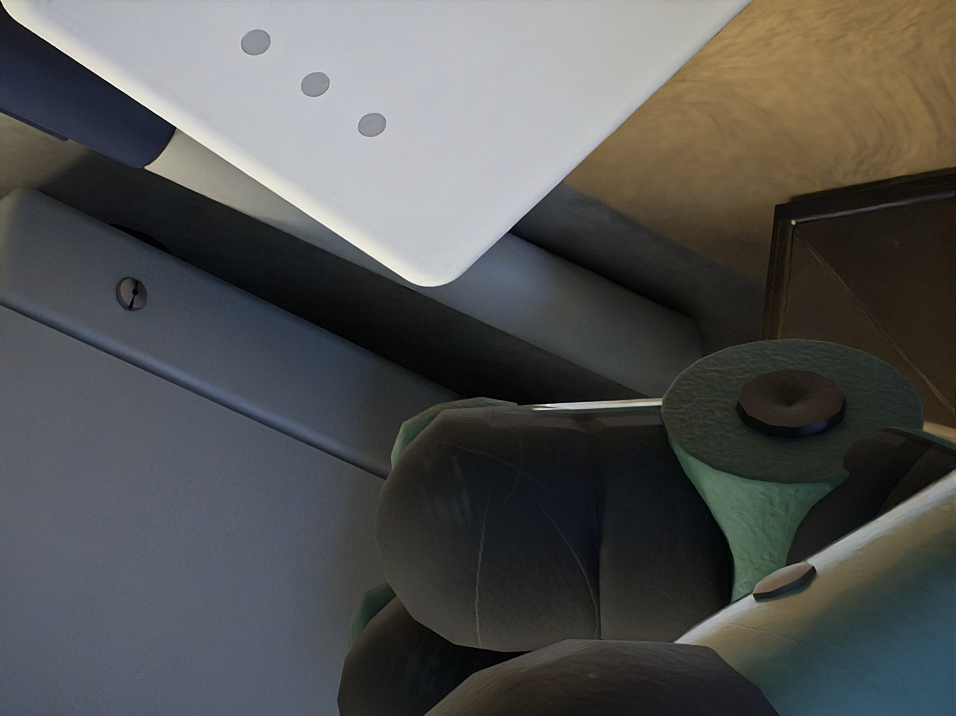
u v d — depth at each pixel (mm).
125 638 348
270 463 370
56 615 342
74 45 212
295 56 218
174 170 349
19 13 209
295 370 378
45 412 350
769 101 335
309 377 379
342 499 376
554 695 76
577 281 375
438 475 119
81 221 362
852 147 341
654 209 360
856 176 347
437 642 129
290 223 357
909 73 324
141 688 347
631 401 124
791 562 116
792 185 351
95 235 363
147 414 360
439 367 418
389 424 385
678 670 78
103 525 351
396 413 387
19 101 338
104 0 210
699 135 344
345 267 394
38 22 209
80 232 362
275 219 356
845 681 77
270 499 368
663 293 386
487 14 220
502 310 371
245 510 365
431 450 121
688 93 336
